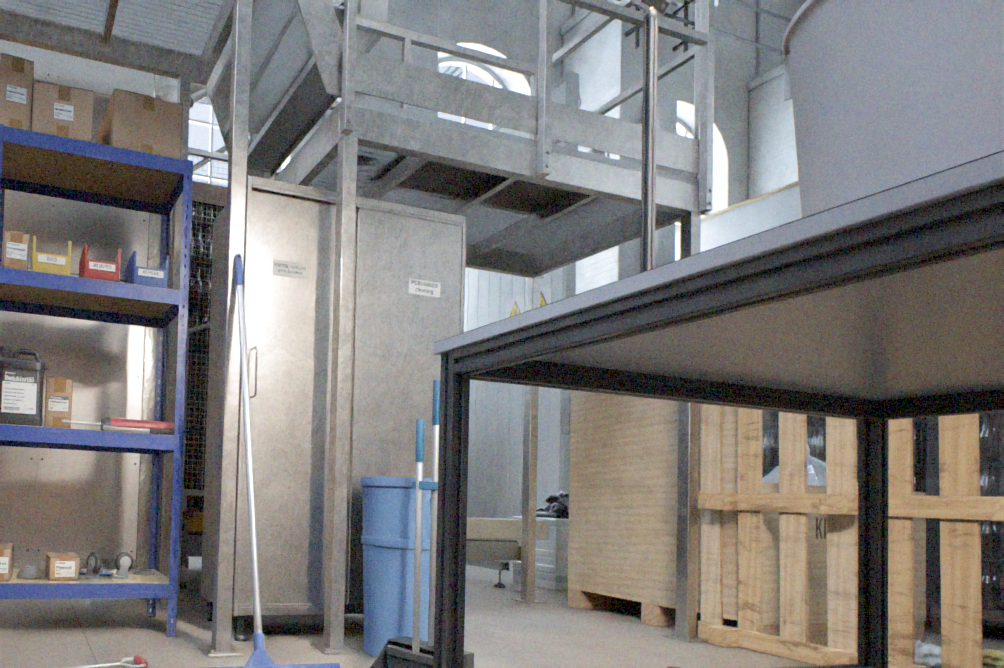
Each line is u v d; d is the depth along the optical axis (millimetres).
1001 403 1432
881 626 1636
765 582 2980
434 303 2952
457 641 1285
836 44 774
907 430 2454
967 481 2296
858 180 754
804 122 829
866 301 895
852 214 662
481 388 8211
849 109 761
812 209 820
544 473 7170
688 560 3114
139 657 2252
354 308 2859
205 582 3049
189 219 2770
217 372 3006
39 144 2602
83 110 2673
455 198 3464
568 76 7070
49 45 3304
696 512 3135
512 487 7625
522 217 3629
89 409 3507
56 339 3465
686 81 10386
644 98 1467
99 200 3106
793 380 1442
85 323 3510
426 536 2420
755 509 2939
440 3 9085
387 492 2475
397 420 2886
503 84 9761
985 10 668
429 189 3379
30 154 2760
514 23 9442
